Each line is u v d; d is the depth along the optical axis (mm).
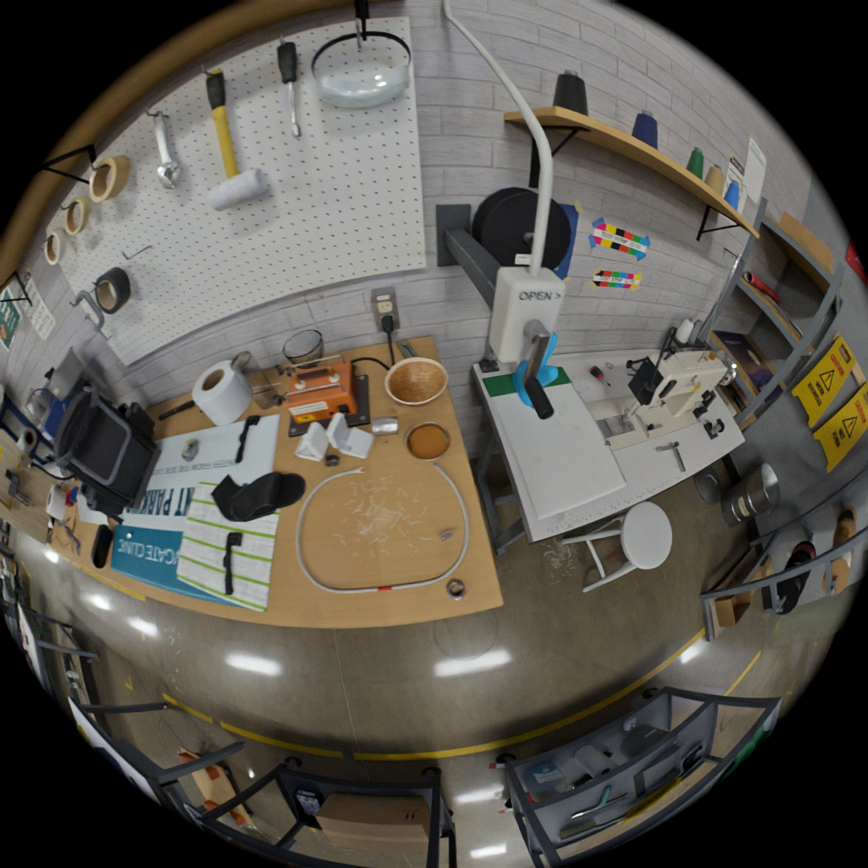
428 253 556
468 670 893
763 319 701
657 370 504
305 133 256
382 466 534
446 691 834
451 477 514
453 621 1043
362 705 786
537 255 234
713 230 367
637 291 678
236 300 514
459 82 211
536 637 954
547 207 189
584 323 794
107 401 367
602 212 459
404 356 698
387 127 282
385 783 398
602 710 620
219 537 443
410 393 618
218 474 532
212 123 154
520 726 668
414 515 476
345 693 821
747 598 566
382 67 163
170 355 584
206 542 434
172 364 612
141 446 469
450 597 379
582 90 137
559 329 809
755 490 793
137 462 452
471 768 527
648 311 755
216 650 858
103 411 344
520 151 348
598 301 716
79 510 405
